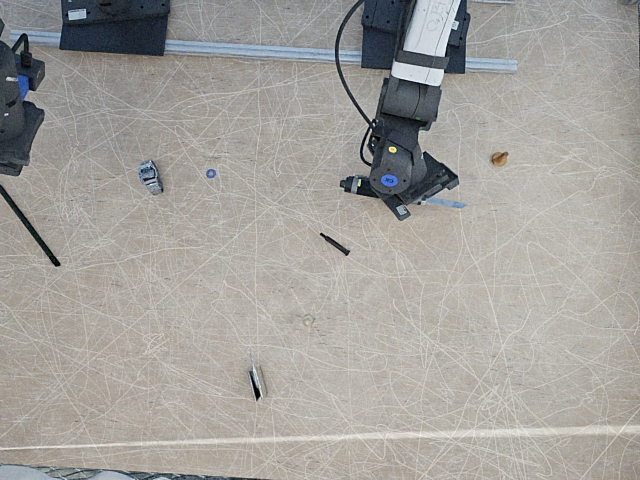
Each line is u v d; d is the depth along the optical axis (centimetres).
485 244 87.0
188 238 87.1
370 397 83.2
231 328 84.8
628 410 83.0
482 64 89.8
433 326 84.9
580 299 85.6
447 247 86.9
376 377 83.7
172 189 88.4
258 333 84.7
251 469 81.5
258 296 85.6
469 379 83.6
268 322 85.0
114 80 91.4
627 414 82.9
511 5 93.7
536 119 90.4
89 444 82.0
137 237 87.1
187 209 87.9
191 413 82.8
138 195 88.2
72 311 85.2
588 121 90.4
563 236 87.2
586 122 90.3
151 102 90.8
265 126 90.1
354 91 91.1
